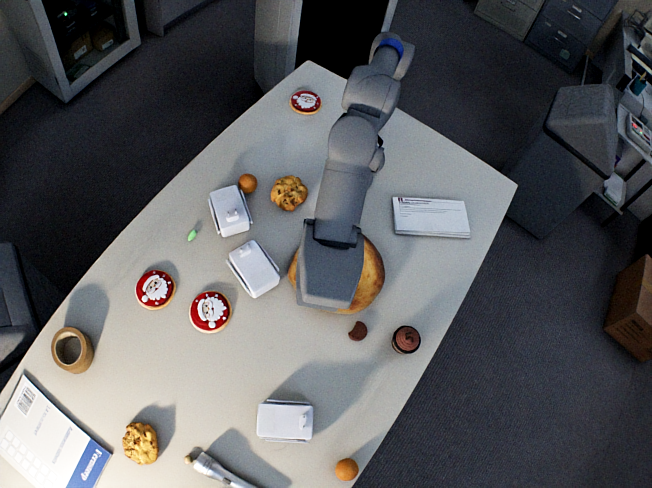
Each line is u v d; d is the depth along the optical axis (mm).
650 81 1891
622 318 1759
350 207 569
